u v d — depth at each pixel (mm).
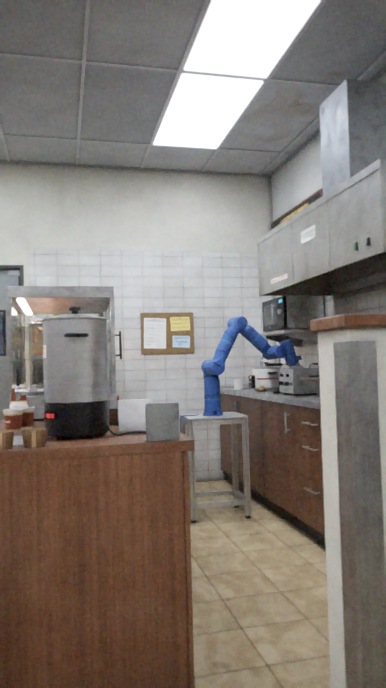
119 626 1739
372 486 821
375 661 811
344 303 4211
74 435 1884
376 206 2668
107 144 4746
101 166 5239
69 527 1716
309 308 4488
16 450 1693
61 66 3496
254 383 4636
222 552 3339
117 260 5257
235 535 3659
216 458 5404
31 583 1684
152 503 1777
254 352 5535
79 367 1894
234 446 4375
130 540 1757
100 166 5238
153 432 1800
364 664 807
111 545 1743
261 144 4838
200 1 2900
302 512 3574
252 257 5568
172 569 1784
